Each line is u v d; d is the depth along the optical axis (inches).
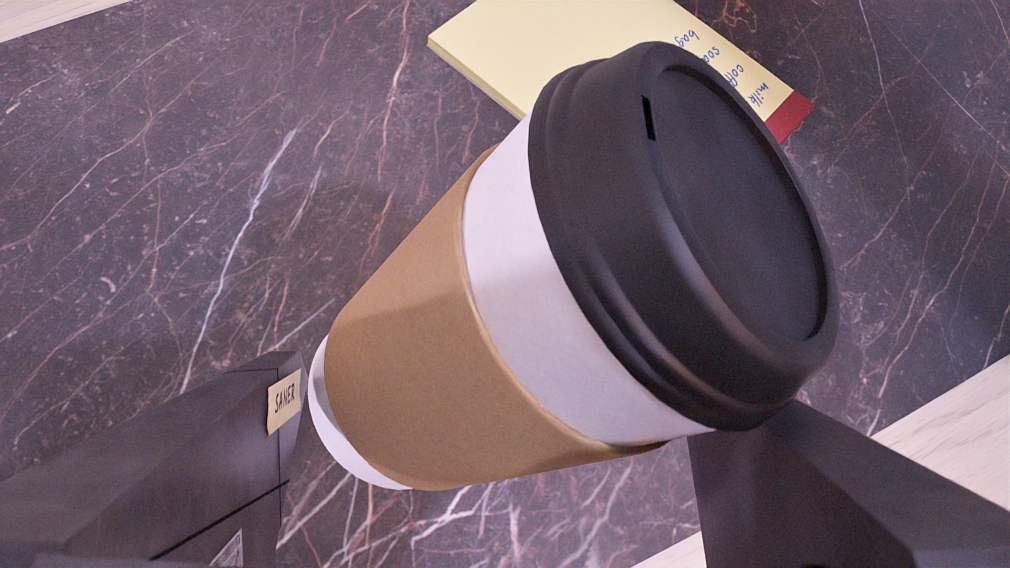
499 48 13.49
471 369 4.84
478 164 5.27
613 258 3.96
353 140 12.76
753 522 4.72
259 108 12.85
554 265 4.15
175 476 3.89
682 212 3.90
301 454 10.61
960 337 12.38
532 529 10.50
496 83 13.17
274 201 12.16
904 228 13.16
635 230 3.88
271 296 11.51
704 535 5.82
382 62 13.48
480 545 10.35
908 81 14.62
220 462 4.57
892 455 4.00
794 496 4.08
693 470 6.22
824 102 14.14
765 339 4.04
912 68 14.78
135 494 3.42
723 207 4.53
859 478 3.65
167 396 10.74
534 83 13.25
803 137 13.74
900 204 13.36
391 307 5.46
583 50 13.66
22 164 12.00
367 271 11.83
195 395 5.03
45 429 10.35
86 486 3.38
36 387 10.58
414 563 10.17
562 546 10.44
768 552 4.43
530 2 14.01
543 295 4.26
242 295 11.47
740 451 5.03
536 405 4.68
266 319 11.36
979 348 12.33
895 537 2.98
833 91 14.28
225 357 11.06
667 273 3.85
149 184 12.07
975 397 11.98
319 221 12.10
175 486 3.89
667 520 10.72
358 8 13.94
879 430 11.57
